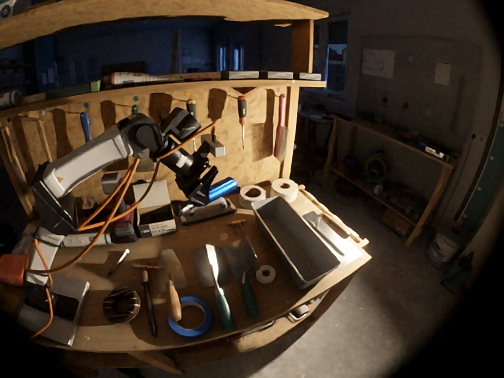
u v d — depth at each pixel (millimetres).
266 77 594
